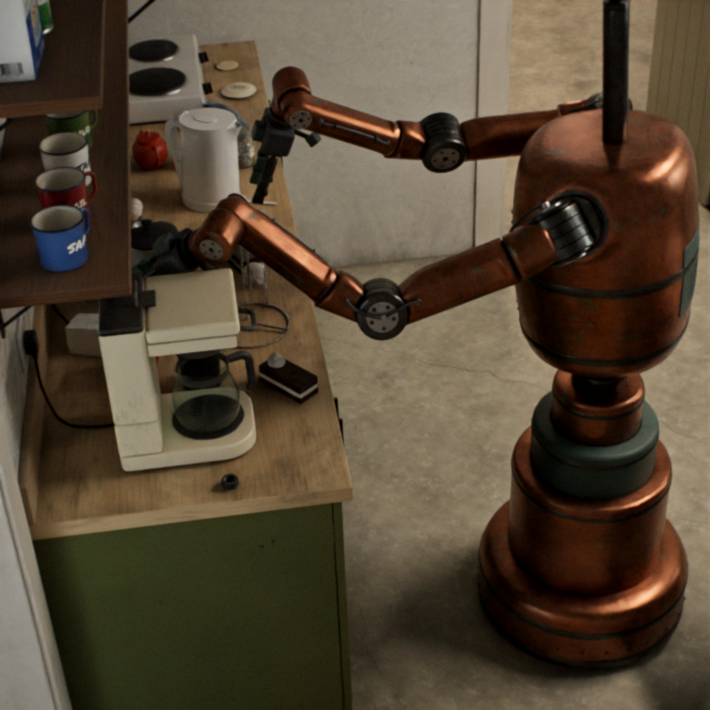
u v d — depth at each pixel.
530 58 6.196
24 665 2.364
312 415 2.583
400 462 3.845
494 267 2.498
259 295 2.944
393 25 4.246
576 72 6.046
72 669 2.598
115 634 2.559
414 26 4.258
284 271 2.511
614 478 2.958
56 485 2.440
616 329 2.657
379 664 3.226
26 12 1.953
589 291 2.613
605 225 2.523
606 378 2.915
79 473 2.466
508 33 4.317
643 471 2.994
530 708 3.100
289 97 2.684
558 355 2.752
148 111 3.655
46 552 2.413
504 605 3.184
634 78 5.969
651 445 2.970
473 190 4.640
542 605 3.111
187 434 2.480
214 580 2.514
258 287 2.971
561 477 2.995
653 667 3.186
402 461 3.848
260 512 2.431
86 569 2.451
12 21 1.941
